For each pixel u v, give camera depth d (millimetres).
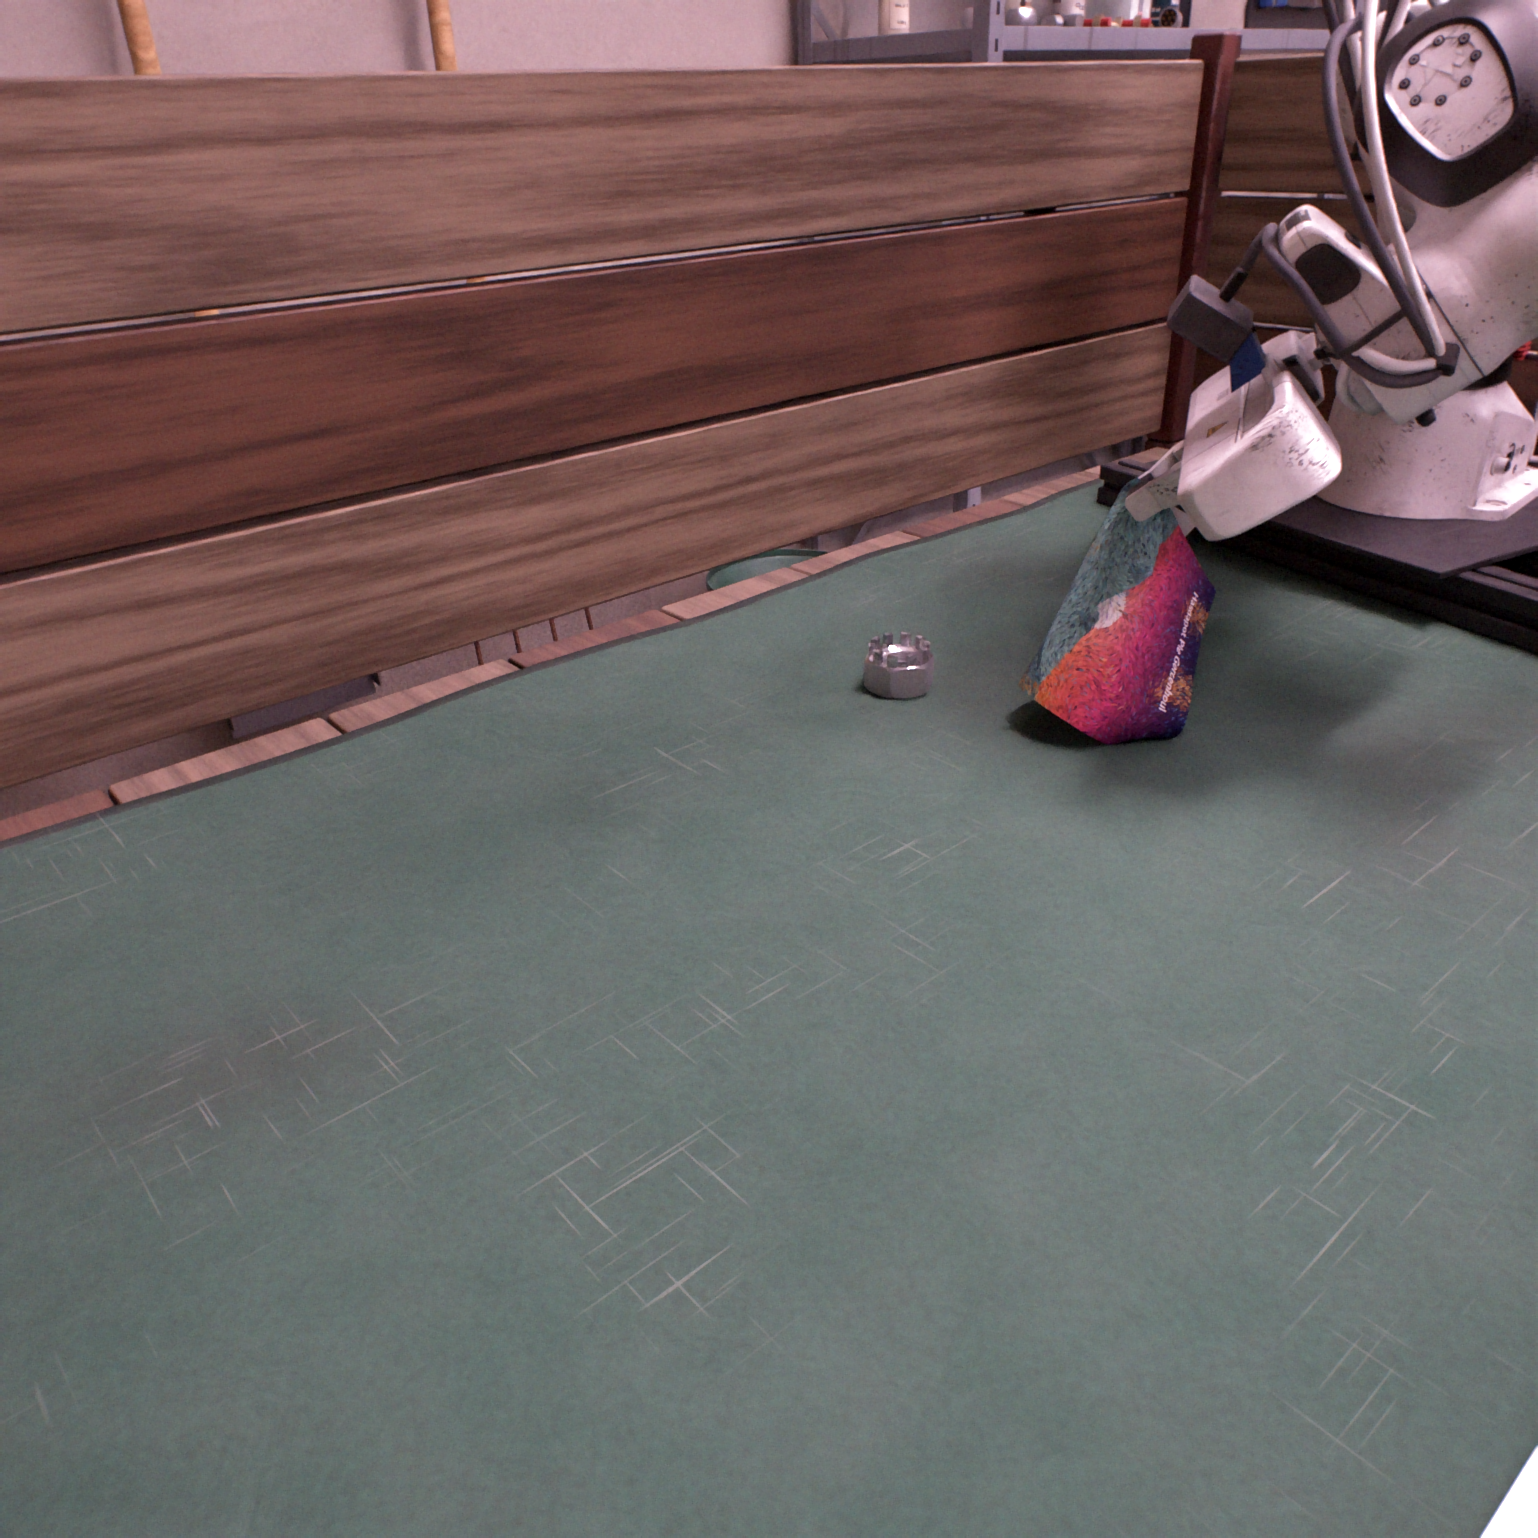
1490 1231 452
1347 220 1229
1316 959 596
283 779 793
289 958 624
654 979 599
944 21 2446
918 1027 562
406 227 796
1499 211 603
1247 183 1292
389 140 770
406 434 844
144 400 730
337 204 763
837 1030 562
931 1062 541
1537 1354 408
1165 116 1259
